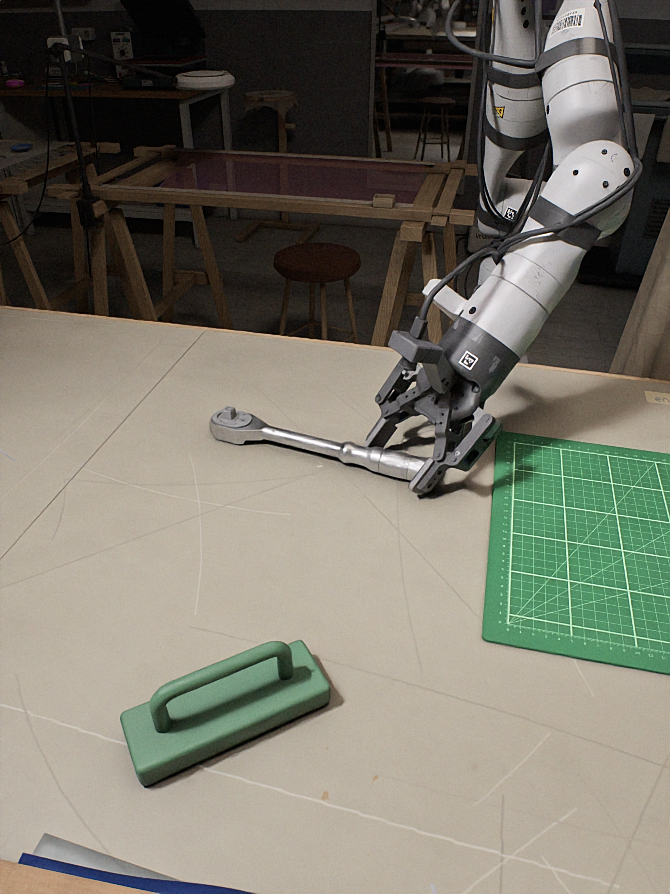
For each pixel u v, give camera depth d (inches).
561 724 18.05
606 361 109.08
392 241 157.61
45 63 161.58
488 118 33.81
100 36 154.83
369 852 15.37
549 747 17.51
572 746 17.52
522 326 24.05
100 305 88.36
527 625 20.69
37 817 15.95
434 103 146.11
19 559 23.16
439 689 18.98
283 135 152.61
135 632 20.61
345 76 147.65
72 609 21.34
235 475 27.09
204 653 19.99
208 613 21.25
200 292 132.27
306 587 22.17
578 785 16.65
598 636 20.32
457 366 24.43
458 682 19.17
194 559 23.21
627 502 25.51
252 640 20.39
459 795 16.47
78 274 111.45
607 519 24.72
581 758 17.24
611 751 17.39
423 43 139.75
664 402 31.74
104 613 21.22
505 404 31.56
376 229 165.04
